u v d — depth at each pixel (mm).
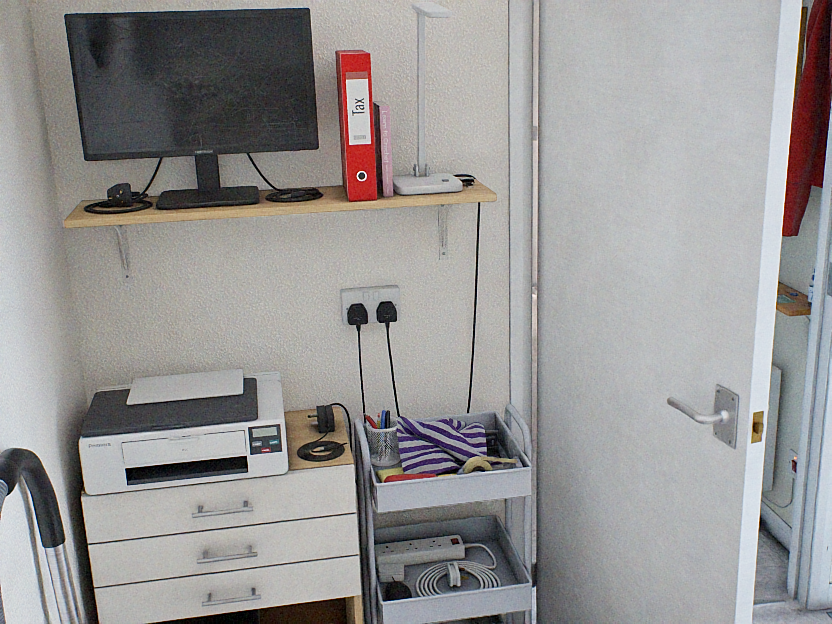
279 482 2109
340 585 2209
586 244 2201
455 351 2493
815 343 2725
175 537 2104
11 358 1711
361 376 2416
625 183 2012
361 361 2456
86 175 2211
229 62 2068
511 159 2356
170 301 2327
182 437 2021
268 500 2117
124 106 2057
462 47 2275
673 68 1805
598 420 2256
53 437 1980
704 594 1937
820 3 2769
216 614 2322
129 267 2281
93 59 2020
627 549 2208
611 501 2249
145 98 2059
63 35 2119
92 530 2066
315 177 2302
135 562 2104
